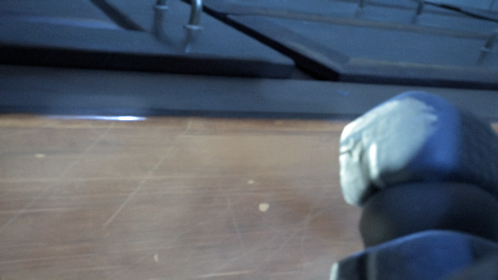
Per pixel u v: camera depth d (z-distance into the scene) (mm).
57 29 339
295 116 245
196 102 235
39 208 216
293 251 288
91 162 213
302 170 258
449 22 805
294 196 265
